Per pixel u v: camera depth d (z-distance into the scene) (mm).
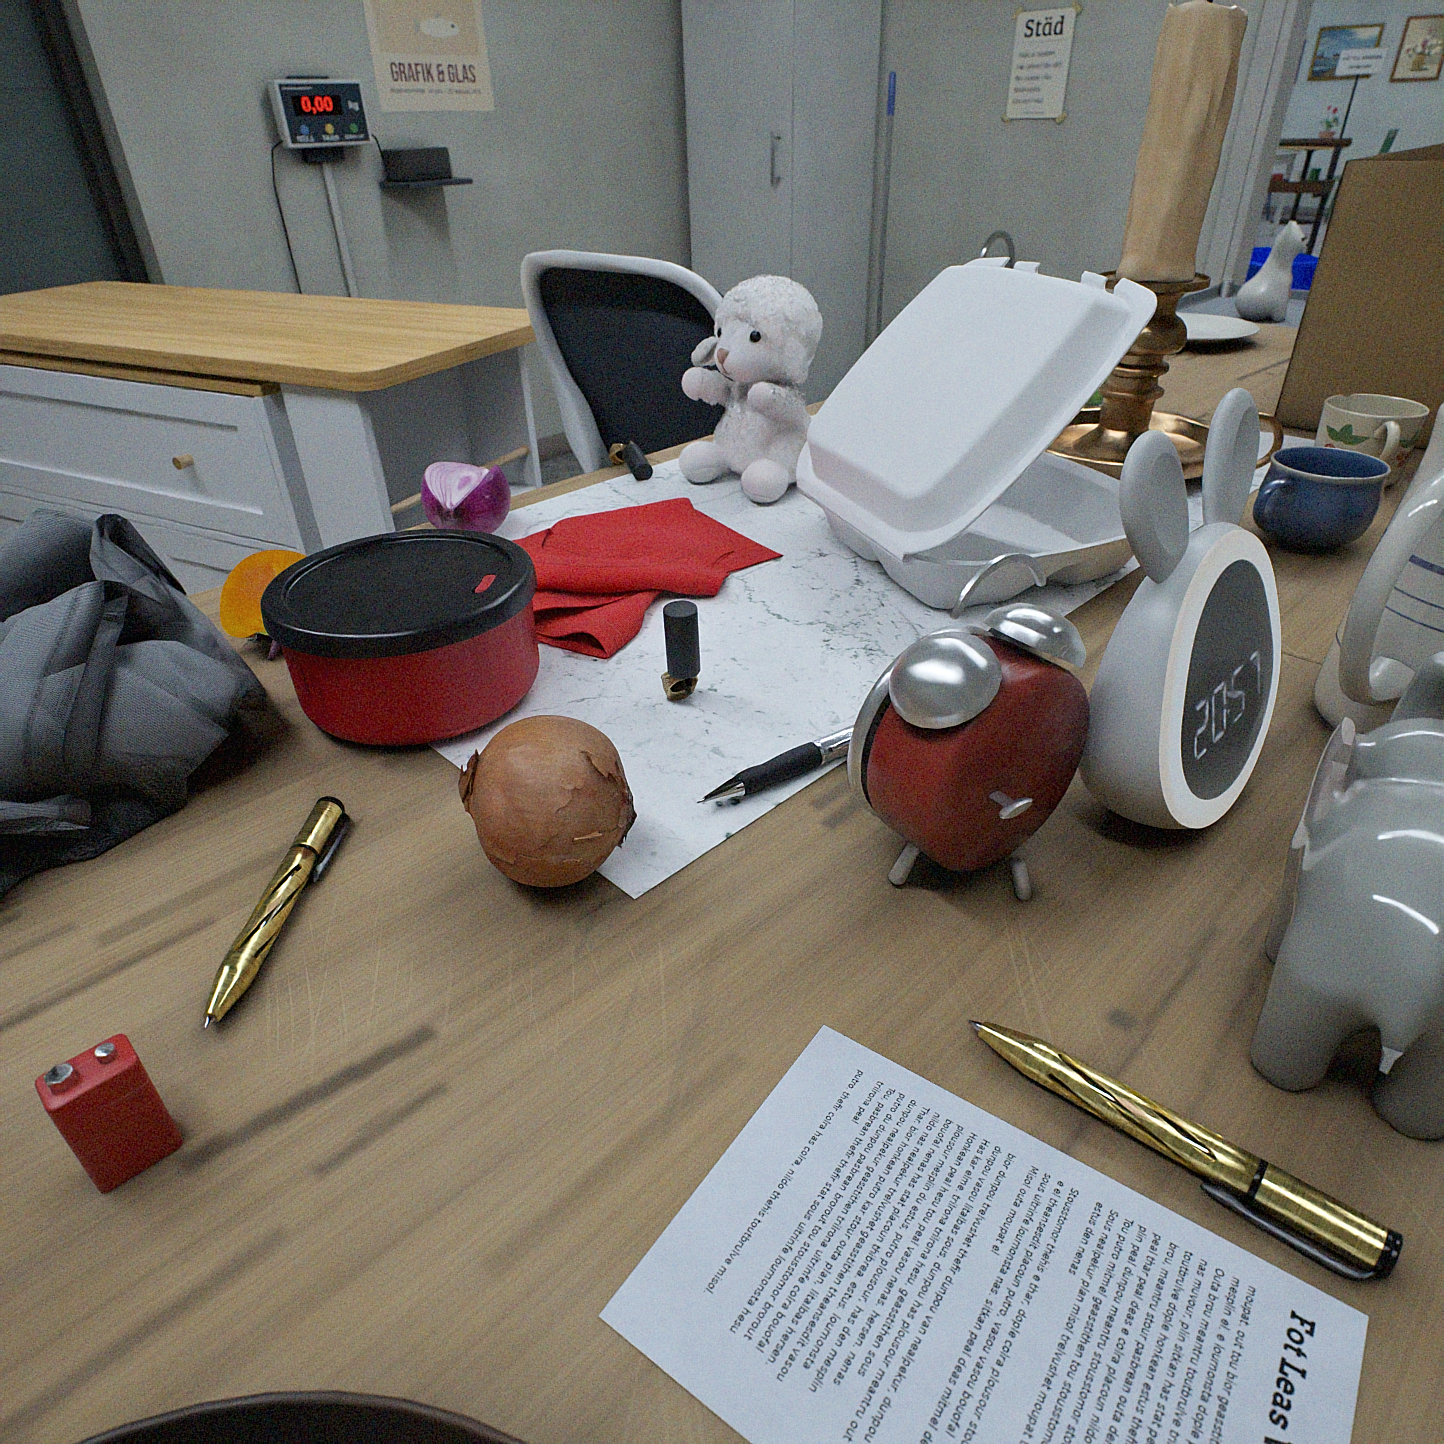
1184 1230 290
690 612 513
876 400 669
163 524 1743
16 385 1743
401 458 1660
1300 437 958
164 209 2718
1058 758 399
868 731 393
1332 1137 315
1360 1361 259
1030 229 3405
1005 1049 336
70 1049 359
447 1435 215
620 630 616
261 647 633
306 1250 292
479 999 374
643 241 3886
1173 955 384
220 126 2739
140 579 531
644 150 3736
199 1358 268
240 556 1681
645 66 3607
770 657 601
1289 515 695
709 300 1223
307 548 1593
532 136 3398
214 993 365
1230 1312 270
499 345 1549
